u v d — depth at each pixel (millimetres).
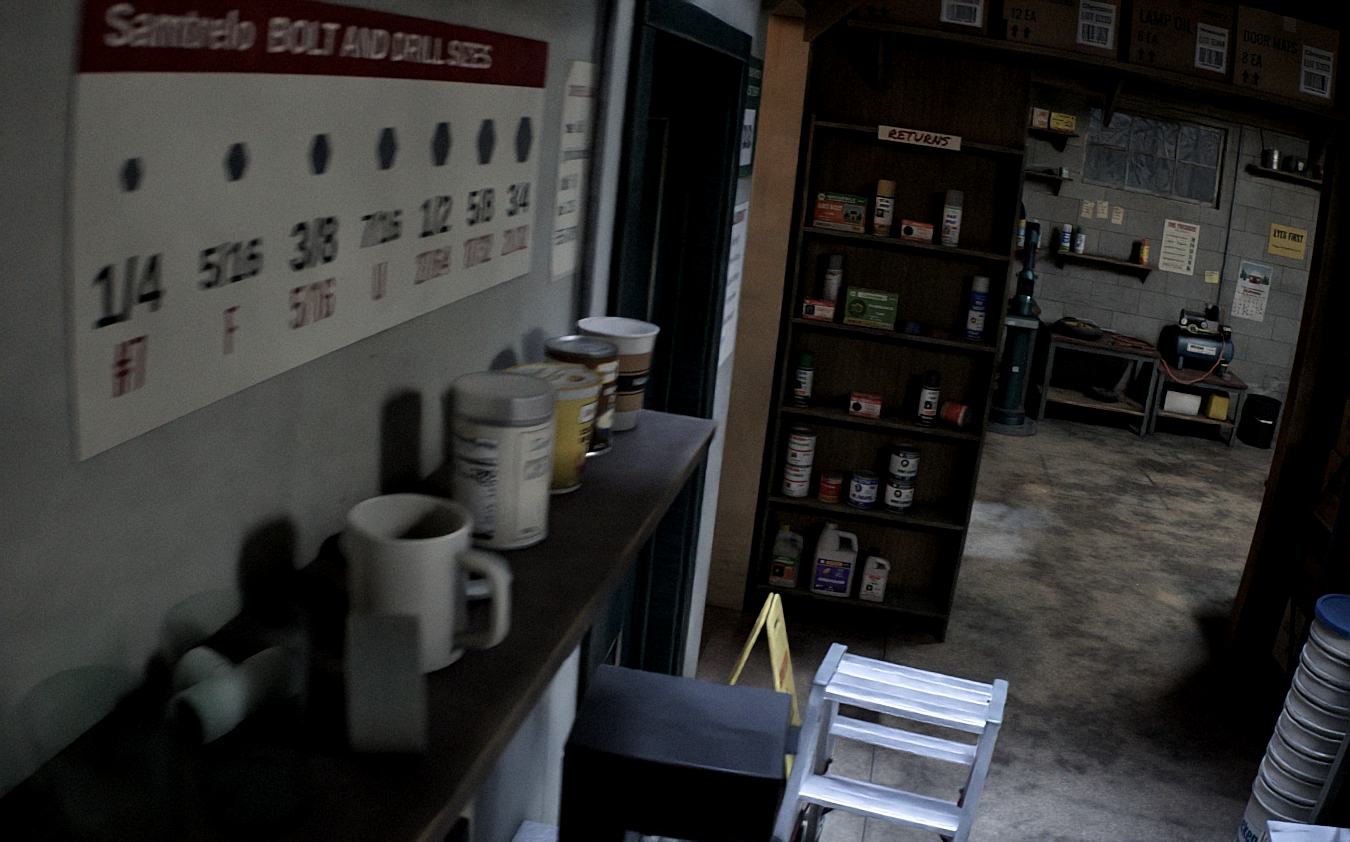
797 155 3839
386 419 917
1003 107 3810
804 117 3888
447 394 1044
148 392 579
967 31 3470
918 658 4027
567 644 748
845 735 2507
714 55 2076
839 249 4085
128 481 572
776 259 3949
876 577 4199
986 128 3845
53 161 467
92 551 544
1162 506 6013
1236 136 7360
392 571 642
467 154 990
